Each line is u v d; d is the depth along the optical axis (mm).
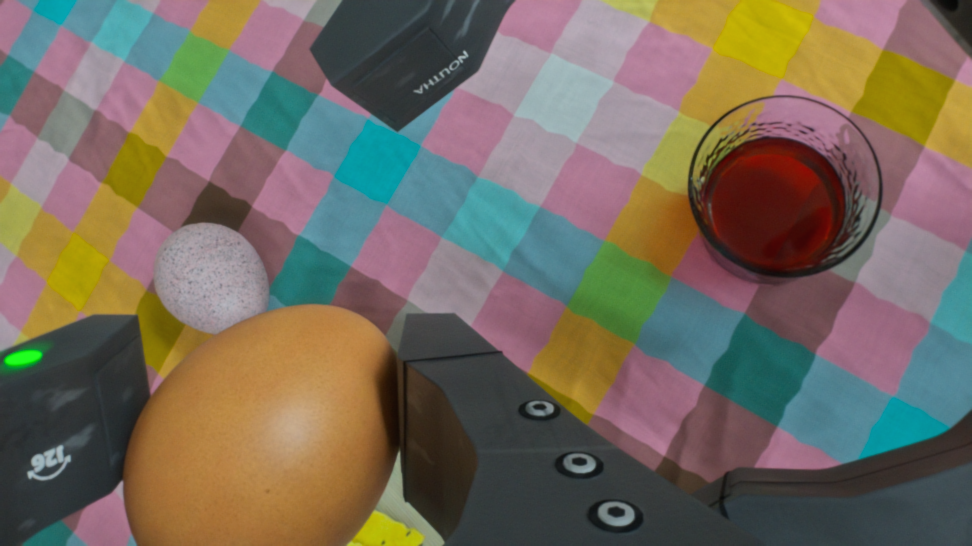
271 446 105
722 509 87
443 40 119
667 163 371
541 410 89
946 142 334
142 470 107
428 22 113
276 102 444
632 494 72
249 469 103
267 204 433
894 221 335
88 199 474
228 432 104
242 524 103
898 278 330
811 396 332
